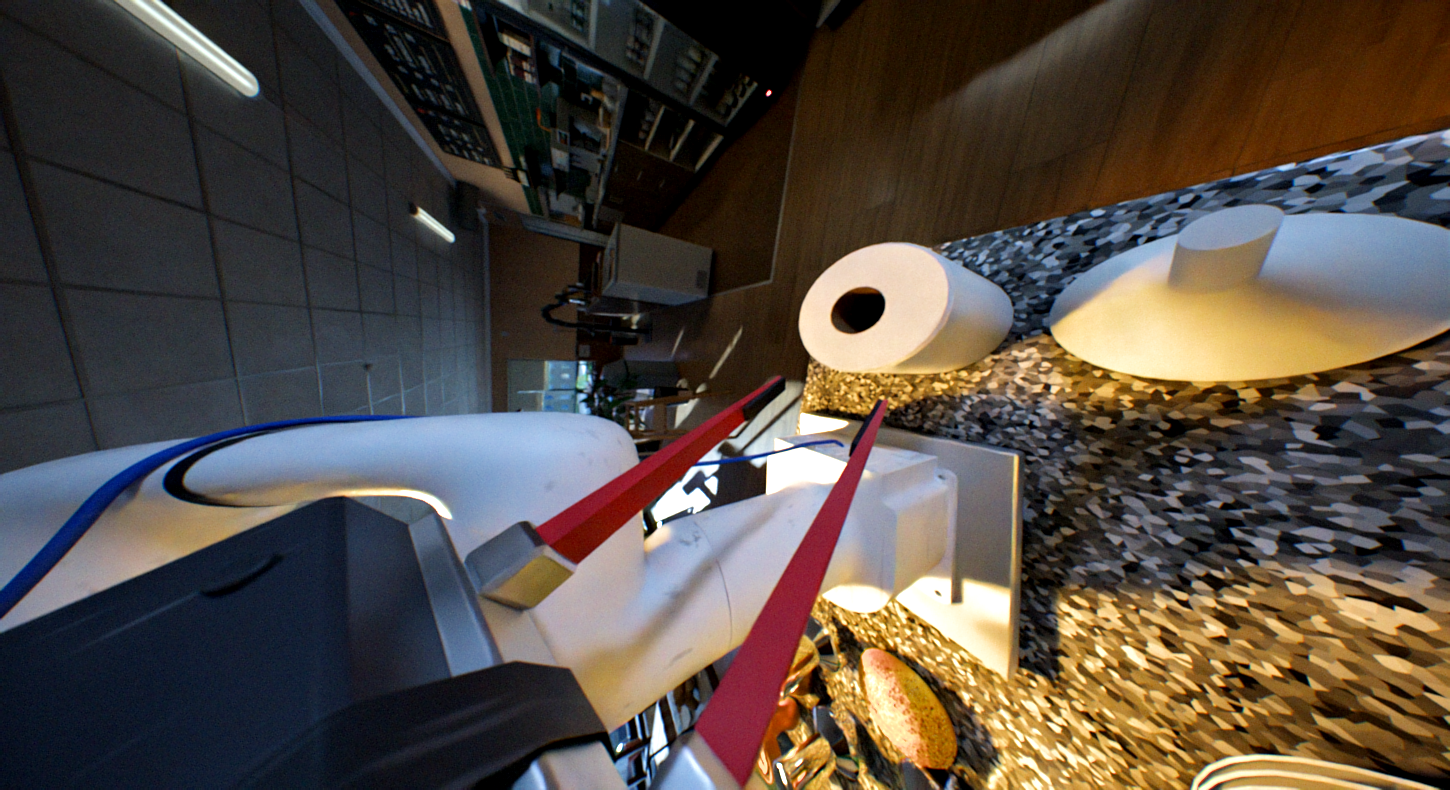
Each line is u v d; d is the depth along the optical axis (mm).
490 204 5008
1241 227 61
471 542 67
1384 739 100
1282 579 115
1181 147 618
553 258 6611
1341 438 107
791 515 179
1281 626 115
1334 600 107
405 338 3242
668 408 3773
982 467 186
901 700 214
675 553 142
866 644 272
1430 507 96
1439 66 434
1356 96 480
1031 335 180
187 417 1413
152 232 1276
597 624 106
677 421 3445
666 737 1254
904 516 165
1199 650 130
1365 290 88
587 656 100
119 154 1177
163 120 1299
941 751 197
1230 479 125
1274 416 117
